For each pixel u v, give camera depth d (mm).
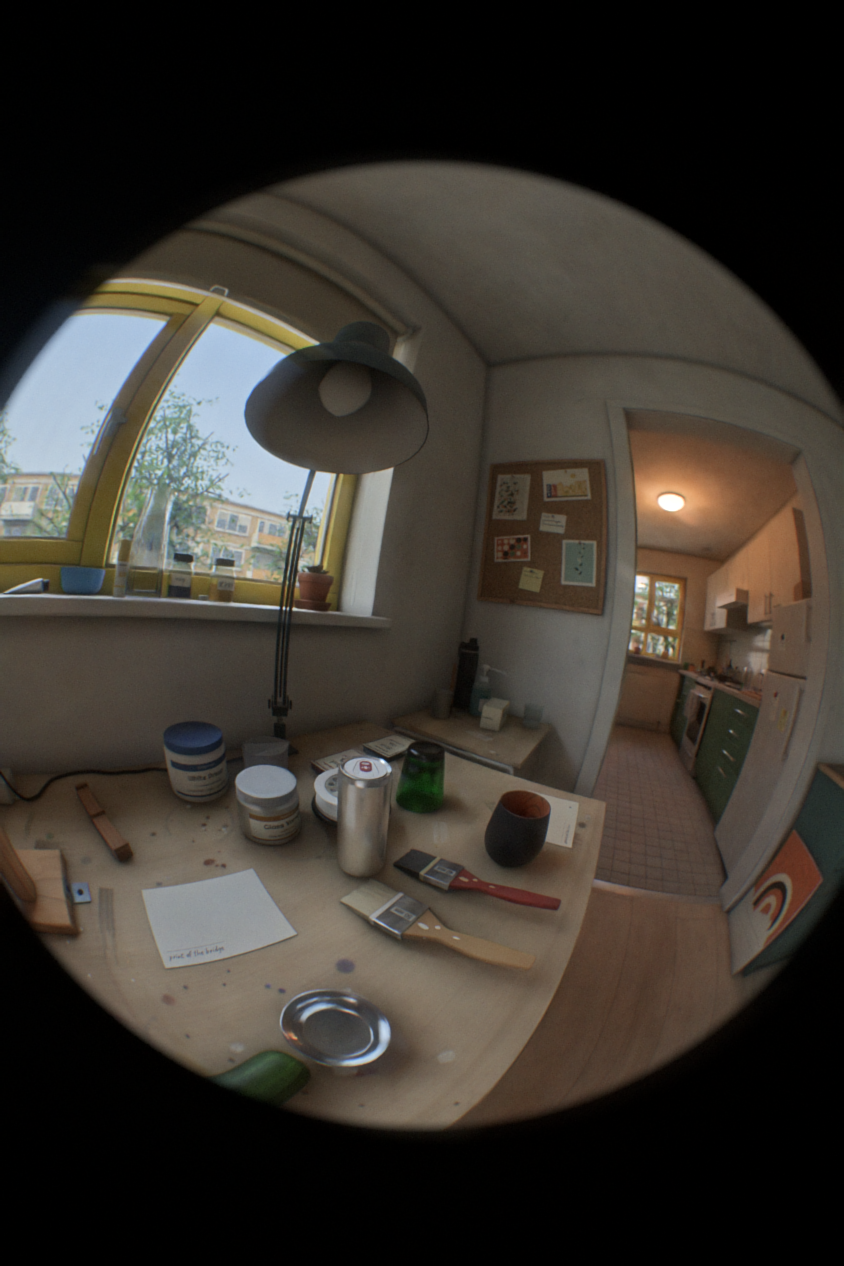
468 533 1194
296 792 337
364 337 161
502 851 306
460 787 531
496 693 1192
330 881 266
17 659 136
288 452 226
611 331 624
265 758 423
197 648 451
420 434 211
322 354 115
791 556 799
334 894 247
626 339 629
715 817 1162
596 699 967
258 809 290
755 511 1309
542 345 883
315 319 478
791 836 310
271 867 261
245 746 449
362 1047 67
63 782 183
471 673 1128
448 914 239
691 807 1412
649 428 846
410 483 854
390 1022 99
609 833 1320
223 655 498
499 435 1149
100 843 152
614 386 809
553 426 1003
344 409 184
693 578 2939
